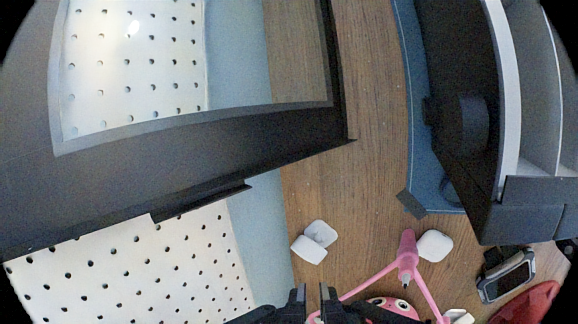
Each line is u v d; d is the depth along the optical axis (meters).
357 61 0.243
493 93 0.052
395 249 0.286
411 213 0.260
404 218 0.269
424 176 0.241
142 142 0.116
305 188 0.331
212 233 0.230
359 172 0.284
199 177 0.148
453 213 0.230
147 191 0.121
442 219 0.241
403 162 0.252
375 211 0.288
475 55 0.061
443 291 0.257
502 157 0.052
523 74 0.069
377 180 0.275
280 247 0.413
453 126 0.082
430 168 0.234
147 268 0.153
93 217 0.094
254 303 0.295
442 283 0.256
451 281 0.247
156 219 0.121
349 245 0.322
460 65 0.086
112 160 0.103
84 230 0.079
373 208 0.288
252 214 0.334
